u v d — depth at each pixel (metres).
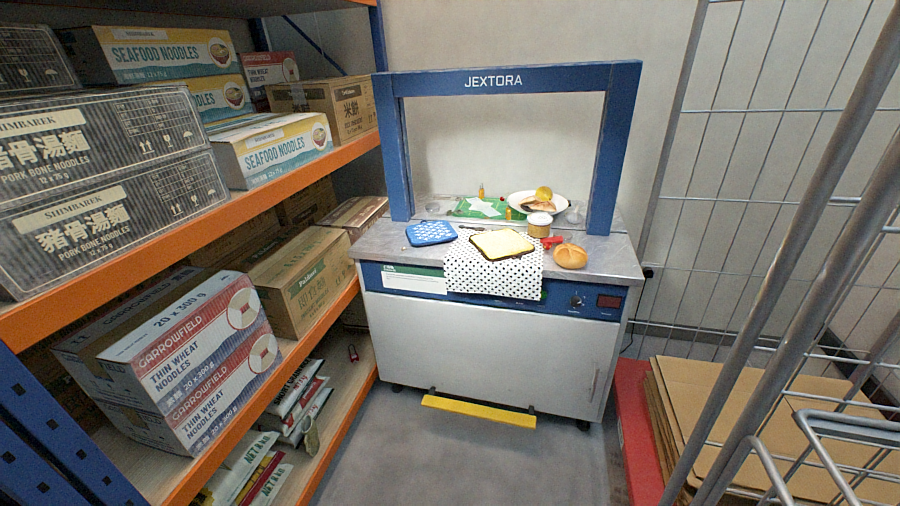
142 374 0.653
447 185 1.749
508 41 1.381
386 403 1.593
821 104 1.226
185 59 0.973
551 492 1.240
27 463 0.497
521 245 1.165
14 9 0.860
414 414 1.536
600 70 0.984
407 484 1.290
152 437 0.769
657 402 1.203
